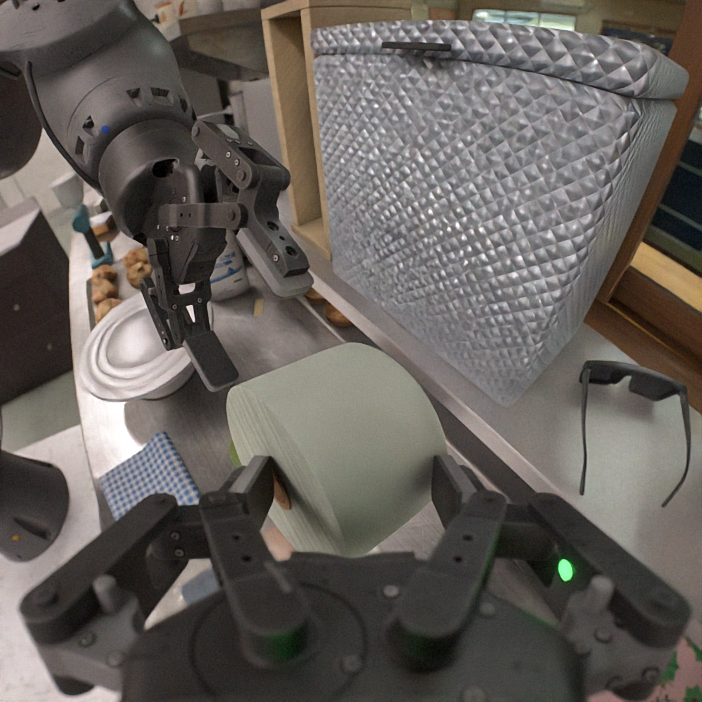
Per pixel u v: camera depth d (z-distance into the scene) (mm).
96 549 64
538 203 210
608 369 341
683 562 215
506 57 164
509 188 223
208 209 152
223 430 535
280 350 641
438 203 289
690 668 227
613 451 308
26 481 482
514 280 265
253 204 142
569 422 339
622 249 387
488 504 92
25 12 123
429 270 349
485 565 59
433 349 416
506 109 188
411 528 419
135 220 185
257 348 648
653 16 2845
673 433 307
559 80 152
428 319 394
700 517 238
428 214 307
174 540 88
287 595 50
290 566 69
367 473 121
